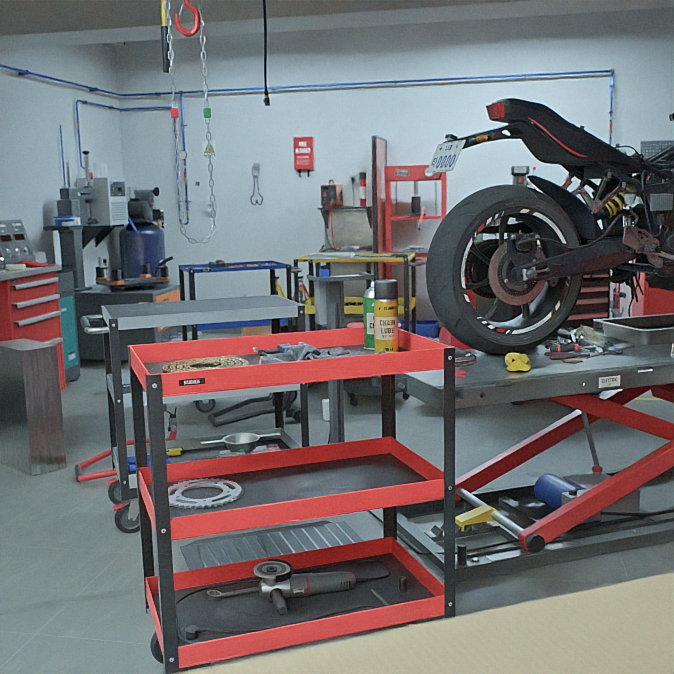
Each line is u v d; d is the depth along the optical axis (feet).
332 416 11.528
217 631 7.049
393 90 24.377
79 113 23.663
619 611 2.757
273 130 25.247
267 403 17.570
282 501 7.132
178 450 11.988
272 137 25.289
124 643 8.220
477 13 16.983
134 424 7.443
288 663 2.499
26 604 9.064
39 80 21.625
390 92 24.403
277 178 25.473
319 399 17.804
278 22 17.390
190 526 6.437
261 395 18.287
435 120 24.295
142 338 21.737
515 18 23.413
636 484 10.044
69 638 8.339
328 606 7.486
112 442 11.892
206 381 6.306
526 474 12.807
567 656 2.500
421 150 24.514
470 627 2.679
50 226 21.094
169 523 6.365
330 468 7.959
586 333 10.846
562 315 10.274
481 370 9.473
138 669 7.760
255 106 25.228
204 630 7.024
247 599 7.653
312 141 24.960
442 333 11.078
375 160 22.775
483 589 9.152
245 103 25.271
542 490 11.059
